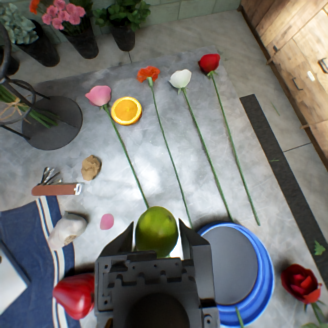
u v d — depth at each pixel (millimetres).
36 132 397
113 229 357
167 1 1458
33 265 331
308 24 1135
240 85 1515
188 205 379
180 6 1542
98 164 377
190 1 1524
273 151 1354
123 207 370
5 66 185
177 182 391
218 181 384
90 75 456
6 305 301
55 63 1438
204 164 407
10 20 1010
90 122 419
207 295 160
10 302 302
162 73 471
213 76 478
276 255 362
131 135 416
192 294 139
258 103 1470
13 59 1372
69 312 273
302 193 1276
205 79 474
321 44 1093
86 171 358
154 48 1572
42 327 305
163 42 1598
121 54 1532
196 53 497
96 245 347
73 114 415
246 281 340
